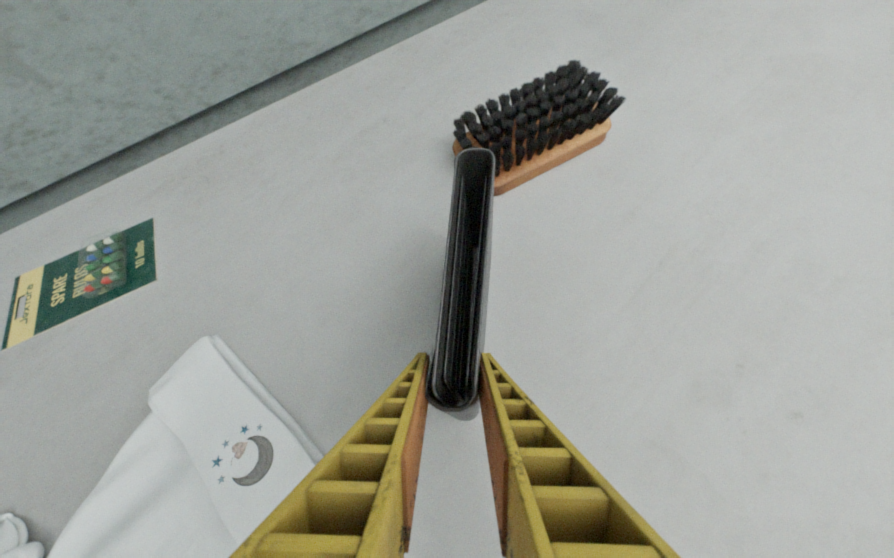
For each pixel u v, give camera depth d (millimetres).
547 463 66
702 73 263
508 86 288
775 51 263
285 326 214
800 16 277
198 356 199
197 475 169
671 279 193
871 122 222
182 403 186
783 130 229
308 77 391
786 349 169
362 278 222
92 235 277
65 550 167
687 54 275
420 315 205
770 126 232
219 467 168
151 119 334
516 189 238
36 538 178
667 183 223
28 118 291
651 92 262
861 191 201
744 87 251
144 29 289
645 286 193
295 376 198
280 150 292
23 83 276
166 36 299
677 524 145
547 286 202
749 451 153
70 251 272
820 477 145
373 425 78
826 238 191
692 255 198
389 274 221
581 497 54
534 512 51
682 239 203
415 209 242
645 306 188
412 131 280
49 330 239
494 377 106
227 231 258
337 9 348
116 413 204
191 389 190
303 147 290
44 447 200
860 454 147
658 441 159
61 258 268
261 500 160
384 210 246
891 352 162
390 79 316
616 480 155
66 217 292
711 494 148
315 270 230
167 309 233
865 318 170
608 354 180
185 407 185
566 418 169
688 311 184
